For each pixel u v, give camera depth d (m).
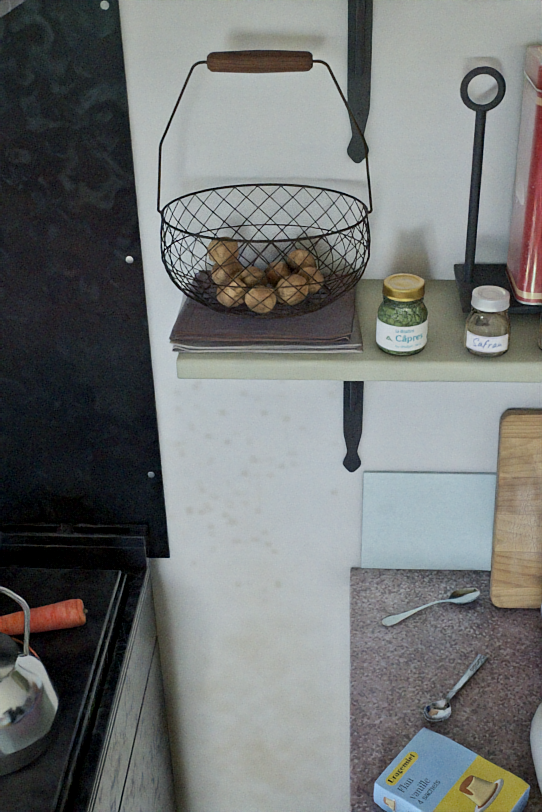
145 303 1.223
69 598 1.296
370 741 1.156
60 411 1.307
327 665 1.515
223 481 1.356
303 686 1.540
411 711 1.192
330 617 1.467
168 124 1.013
